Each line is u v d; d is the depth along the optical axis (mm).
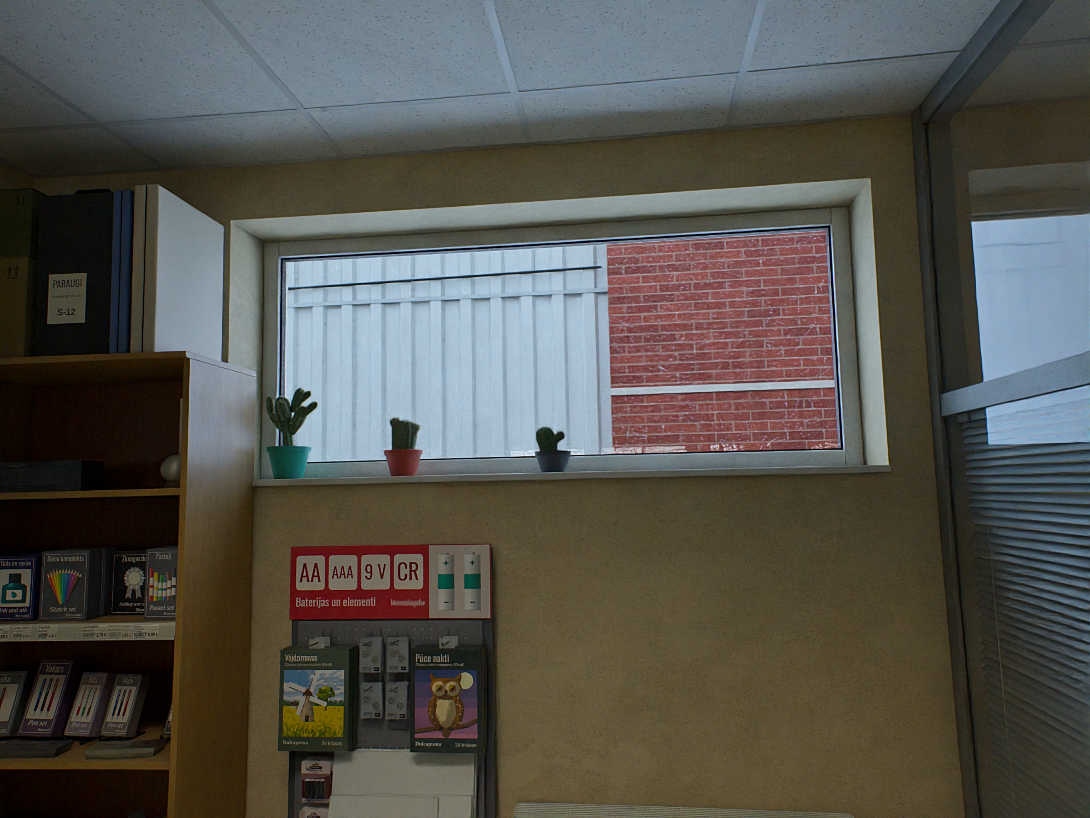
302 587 2177
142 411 2350
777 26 1748
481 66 1879
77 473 2059
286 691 2074
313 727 2055
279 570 2270
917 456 2086
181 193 2430
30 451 2380
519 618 2171
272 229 2489
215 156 2353
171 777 1877
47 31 1726
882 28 1770
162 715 2247
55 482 2063
